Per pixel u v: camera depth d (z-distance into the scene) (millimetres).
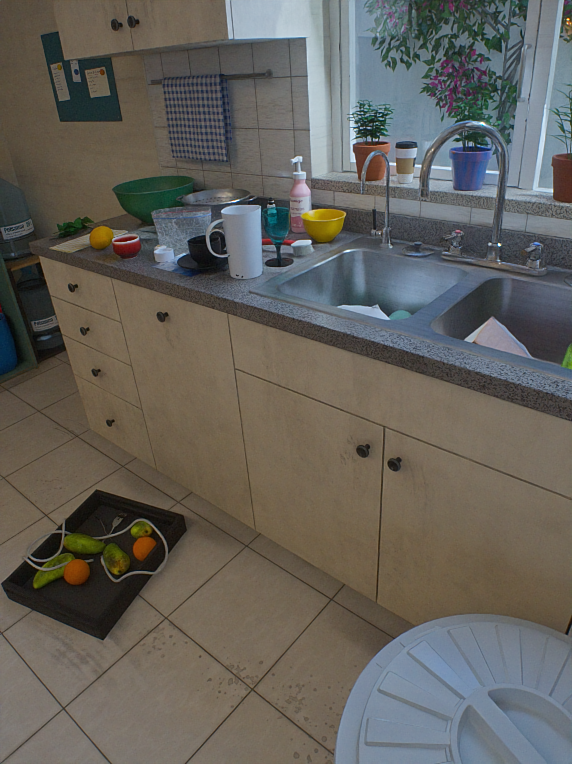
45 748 1278
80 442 2367
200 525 1901
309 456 1374
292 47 1551
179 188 1842
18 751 1273
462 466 1068
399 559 1322
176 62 1859
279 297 1253
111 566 1686
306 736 1277
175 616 1589
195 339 1473
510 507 1035
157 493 2056
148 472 2166
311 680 1398
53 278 1876
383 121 1534
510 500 1027
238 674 1424
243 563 1746
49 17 2198
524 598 1112
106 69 2104
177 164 2086
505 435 972
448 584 1247
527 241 1354
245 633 1528
